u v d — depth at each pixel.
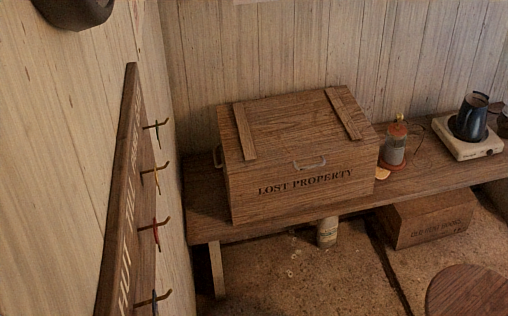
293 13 1.628
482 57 1.971
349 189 1.600
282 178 1.481
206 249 1.929
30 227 0.255
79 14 0.325
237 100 1.754
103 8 0.368
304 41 1.699
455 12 1.812
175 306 0.975
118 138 0.541
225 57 1.646
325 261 1.882
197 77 1.658
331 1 1.643
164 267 0.862
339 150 1.482
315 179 1.526
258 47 1.664
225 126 1.582
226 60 1.653
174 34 1.550
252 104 1.690
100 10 0.357
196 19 1.543
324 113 1.646
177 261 1.154
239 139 1.525
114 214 0.444
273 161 1.438
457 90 2.032
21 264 0.242
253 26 1.613
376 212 2.075
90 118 0.426
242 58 1.667
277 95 1.792
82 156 0.382
